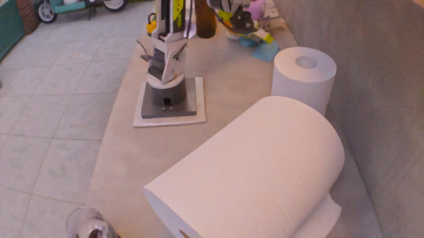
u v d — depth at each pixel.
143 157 0.583
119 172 0.545
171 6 0.583
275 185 0.315
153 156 0.587
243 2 0.763
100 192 0.497
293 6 1.000
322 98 0.500
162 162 0.573
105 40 2.781
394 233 0.351
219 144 0.373
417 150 0.333
